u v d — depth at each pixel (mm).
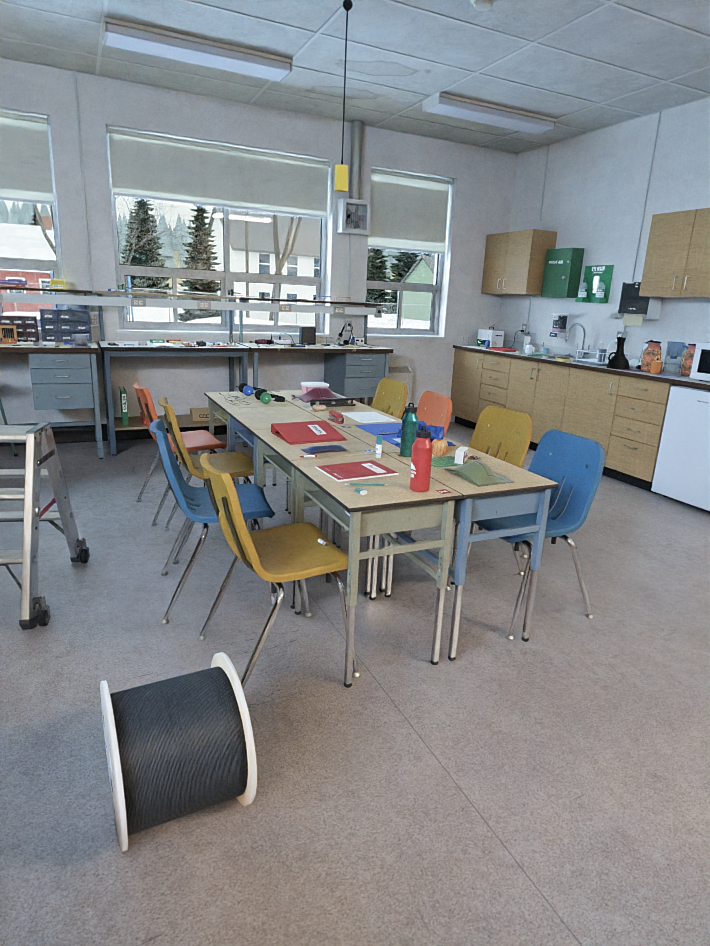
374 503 1957
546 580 3034
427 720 1977
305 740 1862
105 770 1710
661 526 3882
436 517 2121
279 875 1424
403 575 3015
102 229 4932
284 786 1683
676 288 4500
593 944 1303
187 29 3746
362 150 5677
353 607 2038
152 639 2361
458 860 1484
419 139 5889
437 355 6657
